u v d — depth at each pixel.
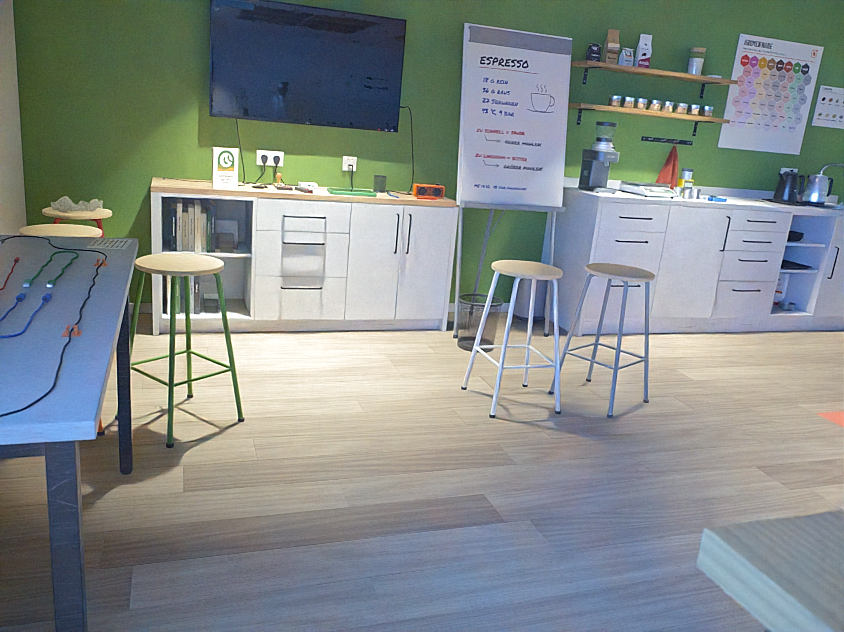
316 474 2.494
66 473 1.011
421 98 4.340
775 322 5.080
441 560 2.070
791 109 5.255
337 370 3.521
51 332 1.308
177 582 1.871
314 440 2.750
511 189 4.191
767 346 4.682
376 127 4.209
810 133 5.385
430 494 2.430
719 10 4.833
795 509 2.559
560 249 4.687
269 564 1.979
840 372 4.258
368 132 4.294
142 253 4.071
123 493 2.264
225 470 2.464
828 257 5.000
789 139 5.328
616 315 4.547
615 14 4.595
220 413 2.912
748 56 5.003
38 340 1.261
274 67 3.930
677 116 4.733
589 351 4.215
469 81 4.016
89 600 1.775
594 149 4.465
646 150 4.961
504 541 2.194
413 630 1.775
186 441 2.647
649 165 5.004
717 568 0.543
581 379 3.717
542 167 4.240
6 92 3.388
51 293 1.527
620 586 2.026
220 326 3.936
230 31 3.806
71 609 1.072
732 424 3.297
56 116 3.736
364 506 2.318
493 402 3.109
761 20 4.962
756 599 0.507
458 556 2.096
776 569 0.510
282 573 1.946
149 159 3.942
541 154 4.227
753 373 4.085
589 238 4.360
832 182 5.113
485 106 4.068
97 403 1.029
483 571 2.036
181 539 2.055
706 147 5.116
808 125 5.358
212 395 3.083
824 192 5.033
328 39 3.980
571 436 3.003
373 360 3.714
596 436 3.026
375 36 4.058
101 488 2.281
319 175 4.272
